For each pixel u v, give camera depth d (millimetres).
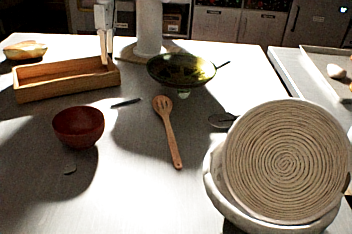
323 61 1244
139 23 1073
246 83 1035
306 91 1019
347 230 568
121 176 650
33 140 725
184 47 1262
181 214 580
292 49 1333
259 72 1114
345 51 1316
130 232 540
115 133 768
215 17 2510
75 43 1229
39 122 785
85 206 579
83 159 684
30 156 680
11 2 3625
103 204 586
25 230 526
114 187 623
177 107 885
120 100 896
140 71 1057
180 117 844
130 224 554
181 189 631
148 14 1042
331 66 1137
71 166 654
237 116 836
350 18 2812
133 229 546
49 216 554
